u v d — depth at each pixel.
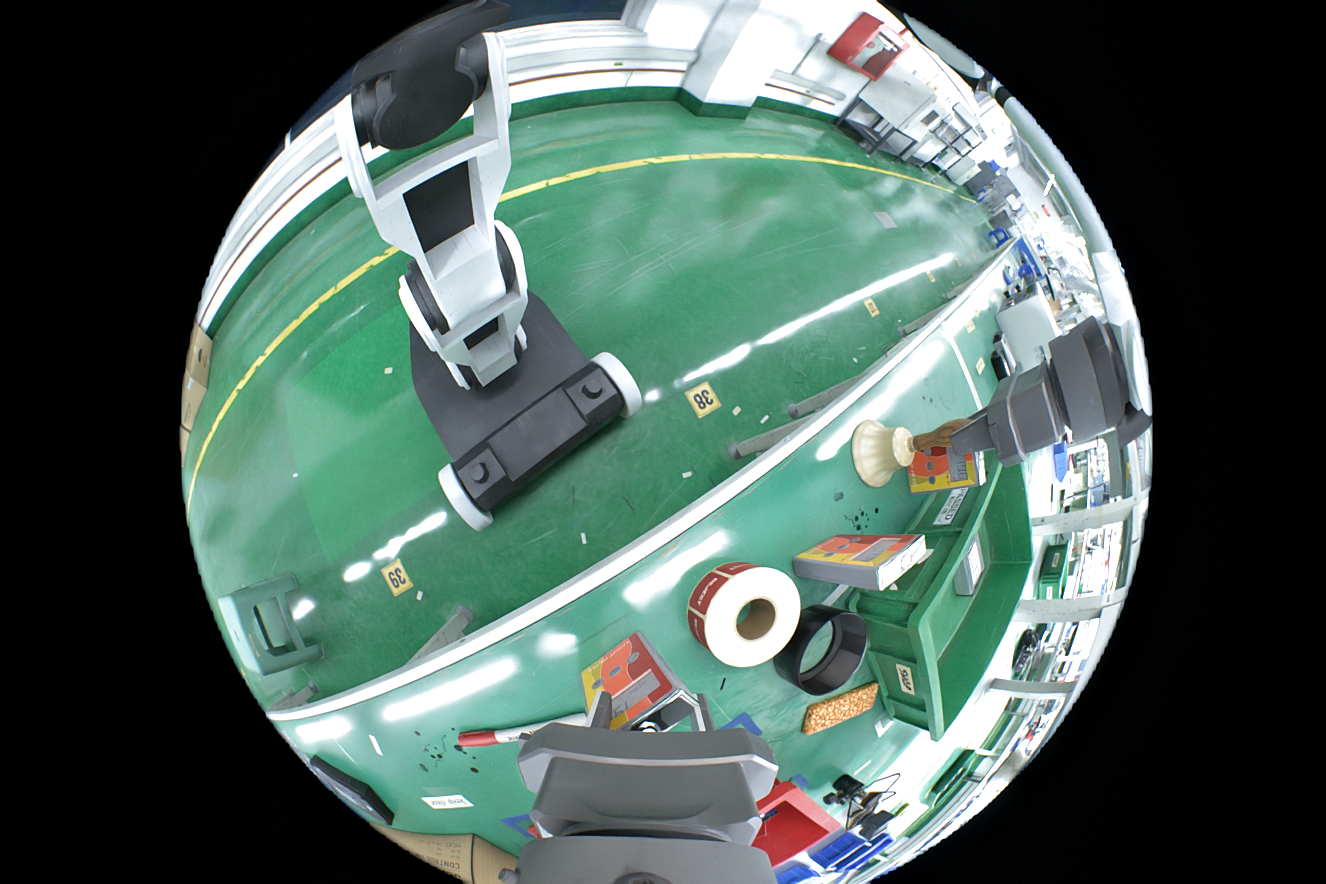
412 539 0.876
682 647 0.286
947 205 3.009
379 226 0.208
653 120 1.516
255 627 0.434
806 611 0.309
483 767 0.199
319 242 0.851
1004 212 3.950
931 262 2.104
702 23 0.898
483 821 0.165
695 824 0.062
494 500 0.816
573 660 0.258
